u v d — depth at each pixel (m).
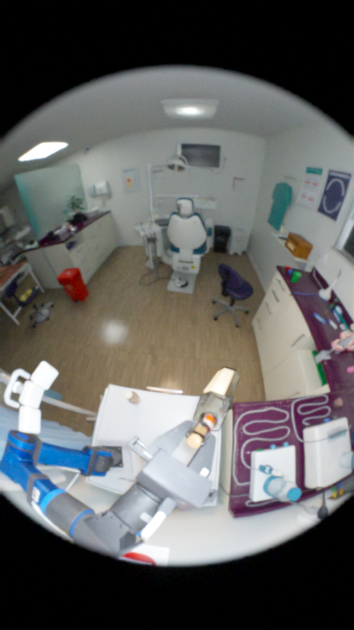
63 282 1.903
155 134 1.616
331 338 0.703
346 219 0.657
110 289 2.402
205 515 0.269
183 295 2.270
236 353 1.651
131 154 1.910
